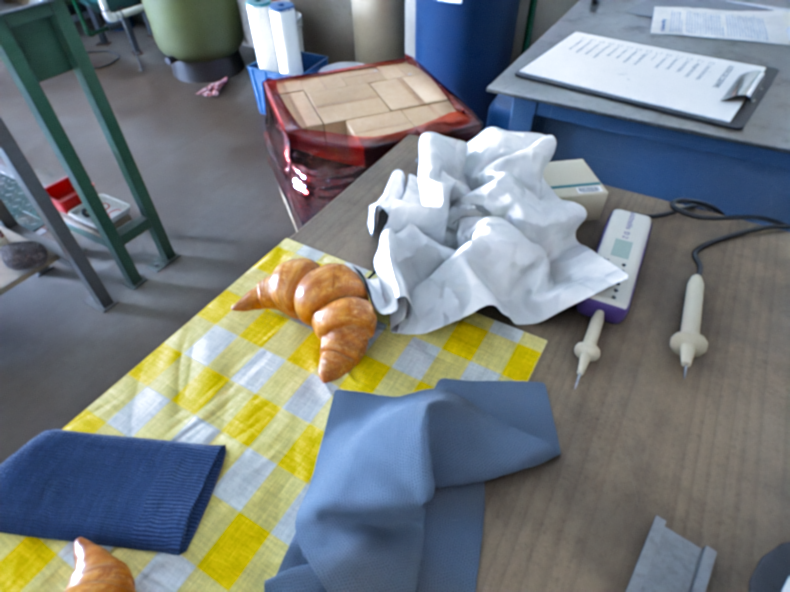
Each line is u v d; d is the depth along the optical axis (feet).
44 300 5.598
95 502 1.092
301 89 5.801
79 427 1.249
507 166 1.648
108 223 5.160
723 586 0.982
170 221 6.587
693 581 0.975
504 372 1.339
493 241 1.438
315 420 1.248
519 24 7.876
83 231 5.439
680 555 1.018
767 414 1.242
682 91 2.334
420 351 1.394
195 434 1.228
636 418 1.239
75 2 9.938
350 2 9.108
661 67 2.530
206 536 1.060
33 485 1.114
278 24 7.487
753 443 1.189
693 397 1.279
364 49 8.110
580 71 2.523
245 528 1.069
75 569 0.957
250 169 7.458
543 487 1.122
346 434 1.189
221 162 7.612
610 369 1.343
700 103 2.244
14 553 1.047
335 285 1.347
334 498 0.987
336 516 0.998
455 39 6.949
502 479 1.136
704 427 1.219
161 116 8.715
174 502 1.086
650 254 1.666
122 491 1.109
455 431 1.112
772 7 3.143
